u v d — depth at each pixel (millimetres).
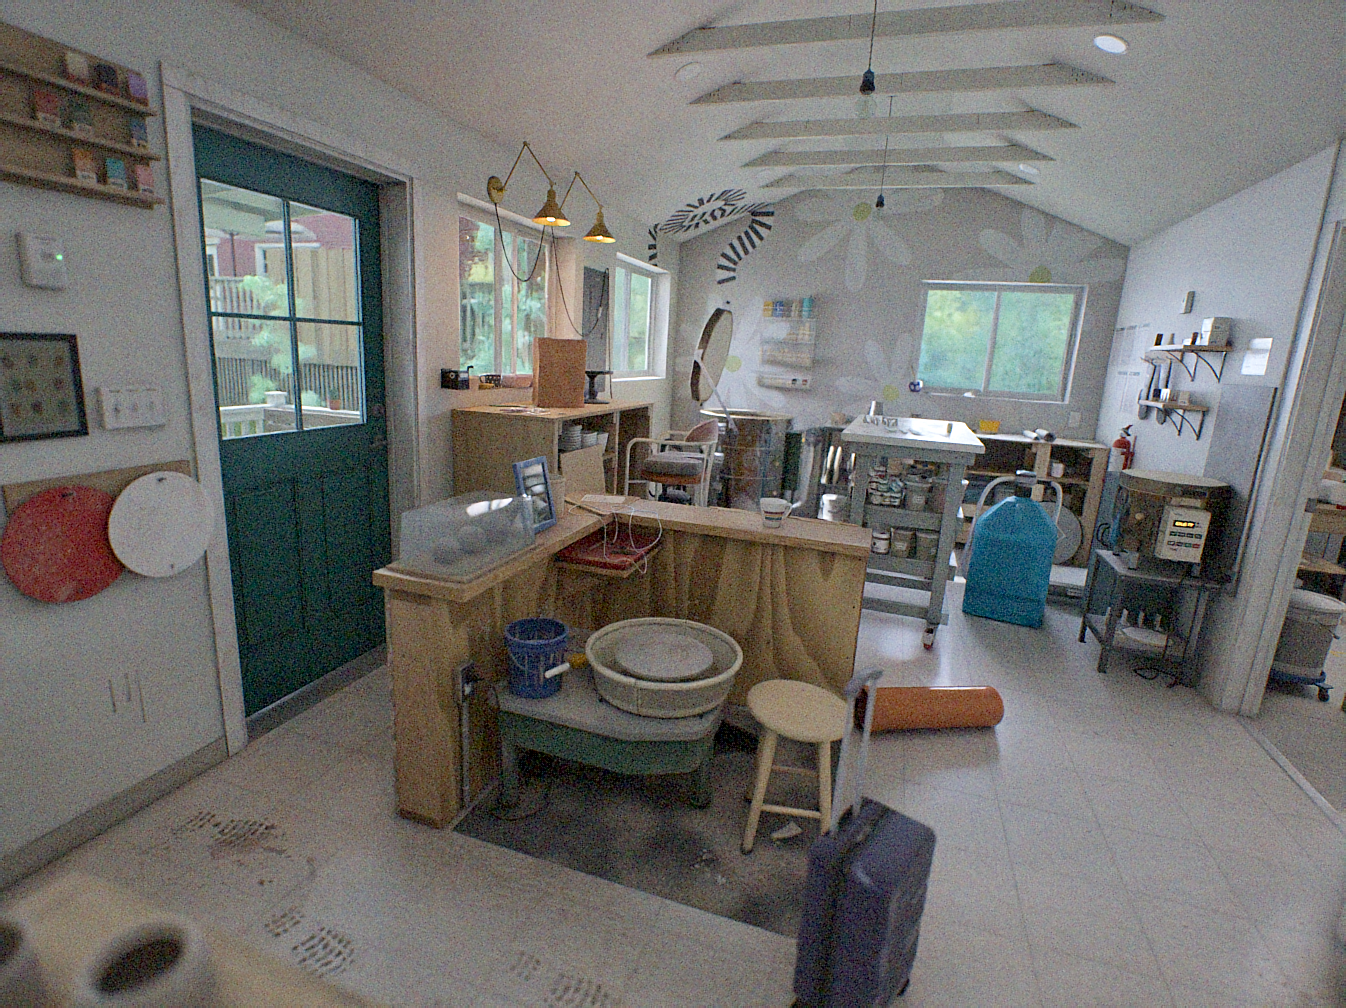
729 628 2737
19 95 1509
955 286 5505
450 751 1981
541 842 1948
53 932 667
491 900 1745
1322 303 2556
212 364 2190
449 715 1954
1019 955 1658
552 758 2140
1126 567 3242
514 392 3717
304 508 2619
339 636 2877
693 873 1863
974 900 1827
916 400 5656
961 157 4187
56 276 1602
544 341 3447
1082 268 5088
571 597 2659
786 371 5957
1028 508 3918
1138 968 1633
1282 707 3006
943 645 3503
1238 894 1885
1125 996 1556
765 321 5931
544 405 3526
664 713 1906
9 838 1676
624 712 1946
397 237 2799
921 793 2280
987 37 3031
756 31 2771
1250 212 3205
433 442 3107
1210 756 2585
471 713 2066
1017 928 1740
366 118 2495
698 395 5138
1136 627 3454
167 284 1892
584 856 1904
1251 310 3092
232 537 2348
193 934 580
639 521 2662
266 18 2062
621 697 1926
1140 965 1642
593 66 2889
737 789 2238
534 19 2468
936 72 3109
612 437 3764
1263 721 2873
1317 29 2055
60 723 1762
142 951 594
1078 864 1980
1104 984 1586
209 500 2039
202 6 1878
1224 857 2032
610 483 3823
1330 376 2576
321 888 1748
